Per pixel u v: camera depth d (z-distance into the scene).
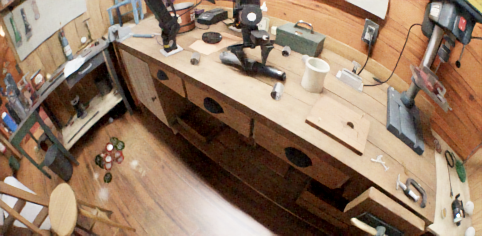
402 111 0.483
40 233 0.263
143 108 1.591
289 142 0.540
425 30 0.301
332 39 0.744
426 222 0.241
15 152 0.927
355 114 0.485
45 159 0.887
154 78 0.985
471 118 0.264
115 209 1.062
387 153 0.408
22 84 2.403
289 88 0.572
